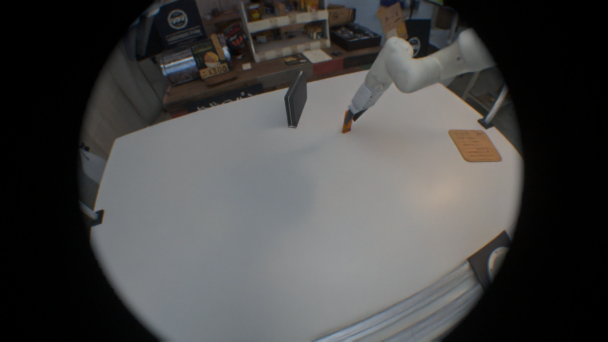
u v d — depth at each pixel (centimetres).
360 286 45.8
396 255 49.4
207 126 86.9
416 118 81.0
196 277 49.1
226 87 121.5
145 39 28.9
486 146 68.8
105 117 148.0
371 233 53.6
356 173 66.0
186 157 76.1
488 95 183.8
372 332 37.4
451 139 72.6
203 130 85.4
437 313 37.8
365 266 48.5
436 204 57.0
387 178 64.0
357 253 50.7
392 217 55.9
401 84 43.2
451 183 60.9
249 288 47.1
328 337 37.5
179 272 50.0
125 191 67.9
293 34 154.5
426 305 41.4
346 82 101.1
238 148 77.0
